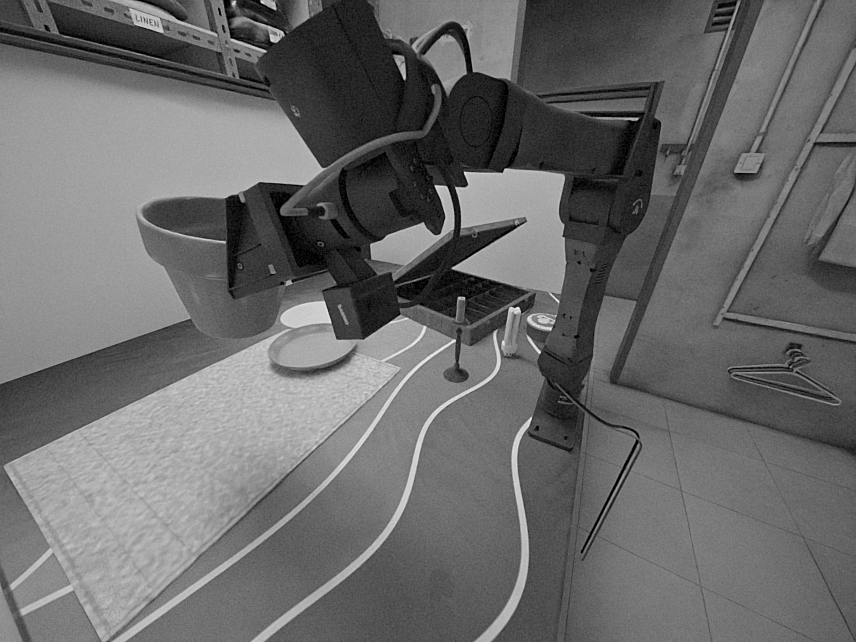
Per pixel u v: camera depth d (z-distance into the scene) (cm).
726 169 133.9
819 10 105.8
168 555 34.3
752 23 114.0
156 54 100.2
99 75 62.6
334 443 49.6
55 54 56.8
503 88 21.9
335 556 35.0
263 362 69.2
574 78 281.3
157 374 65.0
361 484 43.2
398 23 175.7
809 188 123.9
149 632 28.7
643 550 109.8
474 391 62.1
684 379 176.8
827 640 87.9
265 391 60.2
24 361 63.0
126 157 69.3
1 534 35.9
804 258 132.8
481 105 21.5
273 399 58.2
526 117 23.0
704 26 230.4
